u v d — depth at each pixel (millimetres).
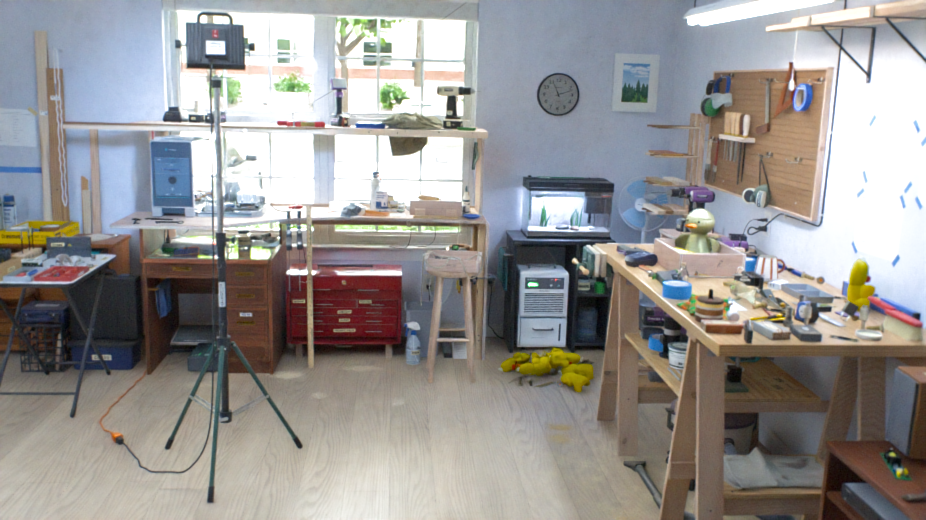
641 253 3604
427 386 4540
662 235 4561
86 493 3278
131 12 4928
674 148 5243
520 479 3499
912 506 2142
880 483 2264
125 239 4959
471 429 3991
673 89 5270
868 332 2665
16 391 4302
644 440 3923
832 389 3327
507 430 3992
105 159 5076
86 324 4640
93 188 5068
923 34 2780
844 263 3250
